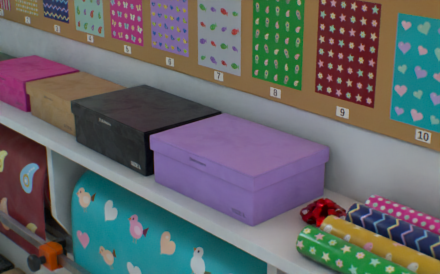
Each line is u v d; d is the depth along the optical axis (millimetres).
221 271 1100
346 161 1052
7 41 1788
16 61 1562
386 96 965
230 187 989
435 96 909
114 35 1419
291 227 974
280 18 1077
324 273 864
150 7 1312
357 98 1002
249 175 950
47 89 1361
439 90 903
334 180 1078
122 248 1286
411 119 944
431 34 894
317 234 880
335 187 1079
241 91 1188
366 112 997
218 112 1199
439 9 879
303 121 1098
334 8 997
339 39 1003
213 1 1180
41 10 1614
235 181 974
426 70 910
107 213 1312
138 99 1266
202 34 1219
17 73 1469
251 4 1117
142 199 1280
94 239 1355
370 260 823
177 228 1192
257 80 1145
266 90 1134
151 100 1260
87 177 1387
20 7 1684
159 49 1320
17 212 1590
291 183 1011
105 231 1320
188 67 1268
